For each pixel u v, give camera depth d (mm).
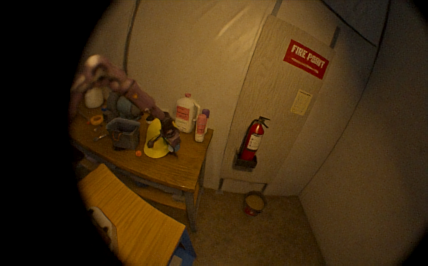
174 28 651
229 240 949
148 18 540
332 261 804
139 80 750
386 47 847
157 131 548
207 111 867
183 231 311
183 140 779
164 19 590
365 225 727
